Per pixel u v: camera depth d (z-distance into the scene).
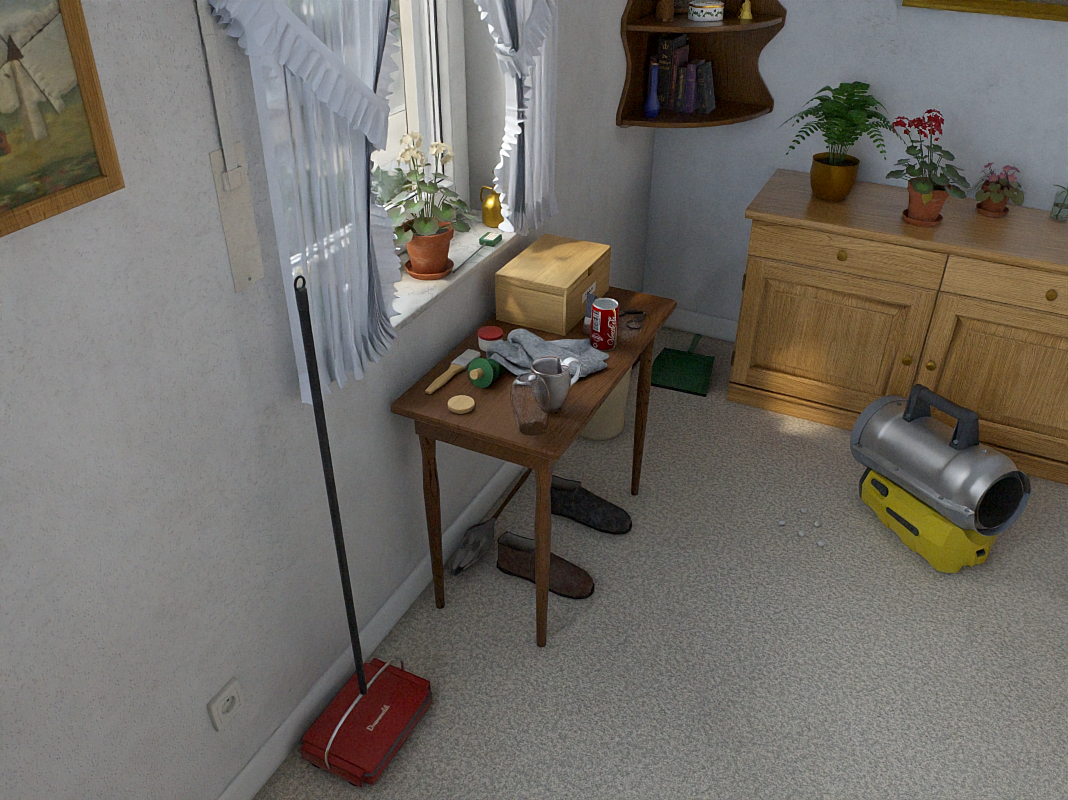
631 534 2.578
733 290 3.462
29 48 1.017
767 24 2.799
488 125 2.390
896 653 2.196
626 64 2.848
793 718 2.034
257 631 1.755
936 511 2.435
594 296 2.191
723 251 3.400
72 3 1.045
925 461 2.380
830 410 3.007
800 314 2.881
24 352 1.130
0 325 1.089
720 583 2.408
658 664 2.171
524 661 2.179
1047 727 2.002
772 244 2.805
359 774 1.846
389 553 2.187
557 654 2.198
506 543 2.465
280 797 1.860
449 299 2.150
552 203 2.458
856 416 2.972
